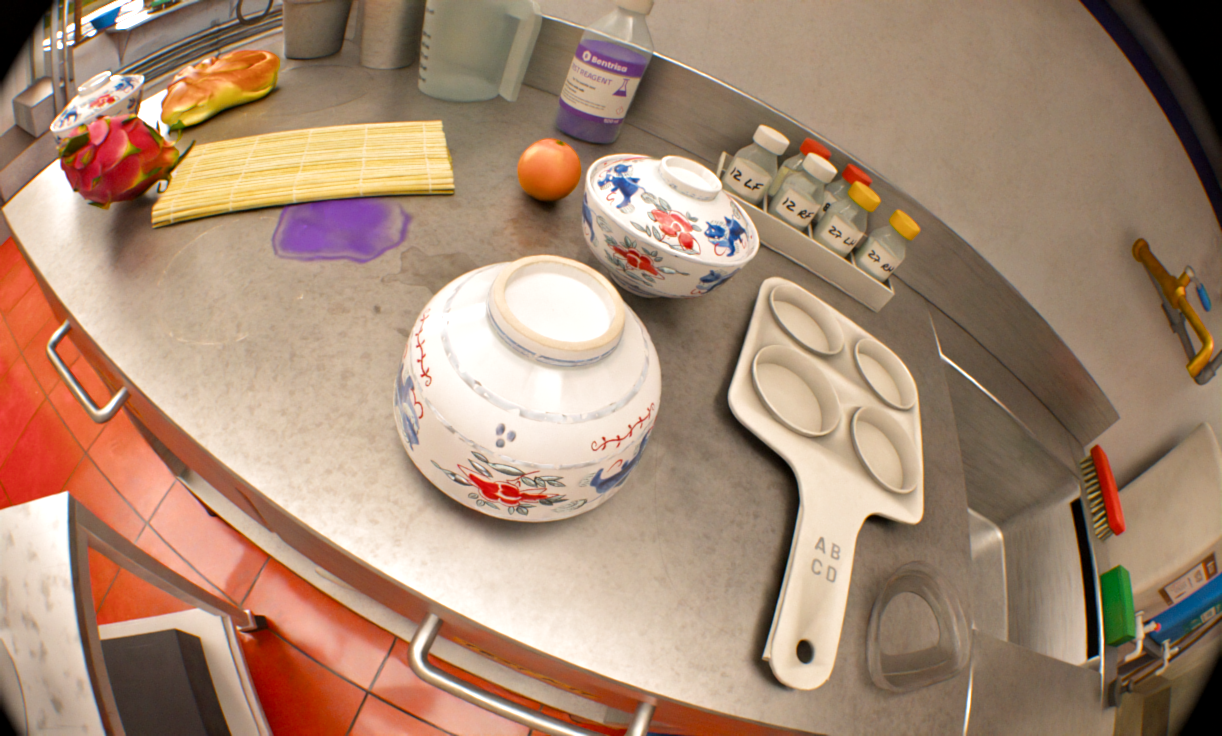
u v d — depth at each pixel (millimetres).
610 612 204
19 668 112
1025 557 528
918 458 307
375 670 805
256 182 276
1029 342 496
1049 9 203
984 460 534
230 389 200
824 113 440
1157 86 153
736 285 381
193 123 300
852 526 256
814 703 200
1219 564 229
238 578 794
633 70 391
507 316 161
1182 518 327
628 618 205
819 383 325
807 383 333
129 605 628
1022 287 464
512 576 201
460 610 185
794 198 401
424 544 196
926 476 330
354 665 795
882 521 287
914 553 280
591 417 171
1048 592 446
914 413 345
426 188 325
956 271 488
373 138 345
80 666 165
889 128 419
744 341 320
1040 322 469
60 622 173
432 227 311
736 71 441
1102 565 385
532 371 165
